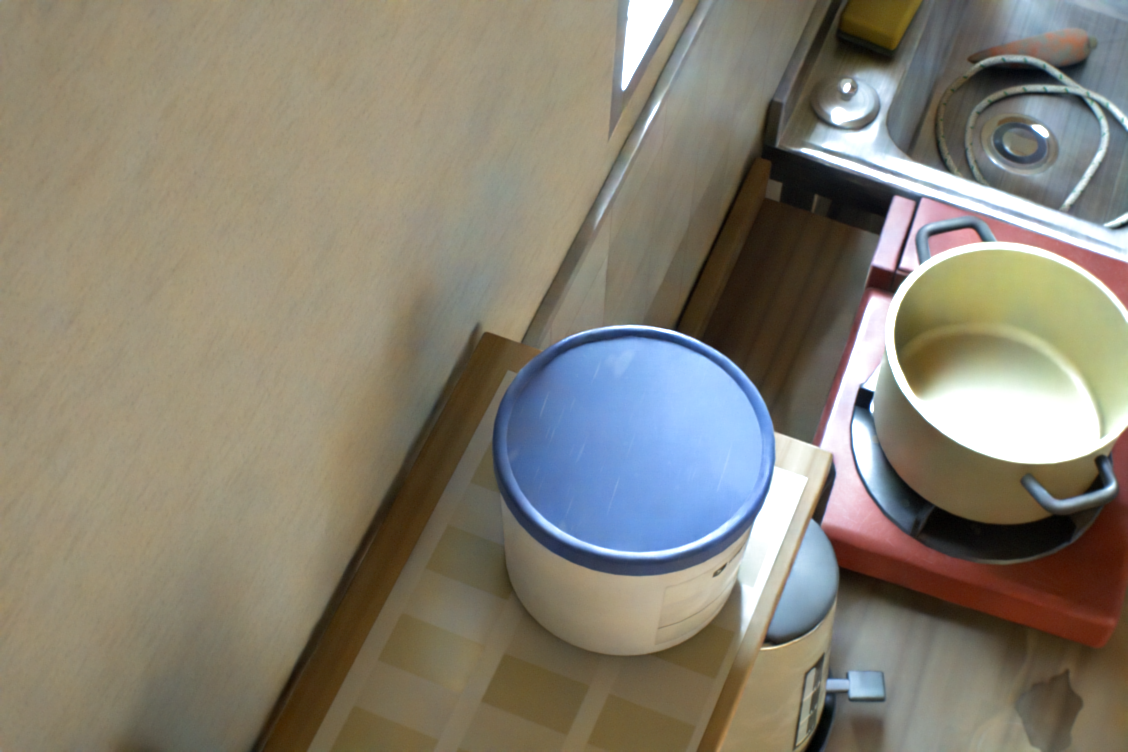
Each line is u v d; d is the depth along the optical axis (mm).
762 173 1706
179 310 598
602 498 796
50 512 554
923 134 2037
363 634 866
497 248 958
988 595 1464
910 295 1464
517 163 939
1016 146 2027
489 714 844
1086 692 1471
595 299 1214
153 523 636
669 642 858
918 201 1716
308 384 746
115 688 651
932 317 1526
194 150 568
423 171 796
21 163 468
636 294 1352
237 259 631
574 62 979
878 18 1793
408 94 743
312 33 626
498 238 953
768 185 1911
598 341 842
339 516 848
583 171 1085
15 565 542
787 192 1797
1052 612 1451
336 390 783
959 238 1614
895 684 1472
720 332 1665
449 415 936
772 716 1321
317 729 838
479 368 953
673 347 842
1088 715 1459
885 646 1492
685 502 796
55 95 473
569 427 816
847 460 1513
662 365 836
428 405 932
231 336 649
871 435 1524
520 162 944
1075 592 1448
